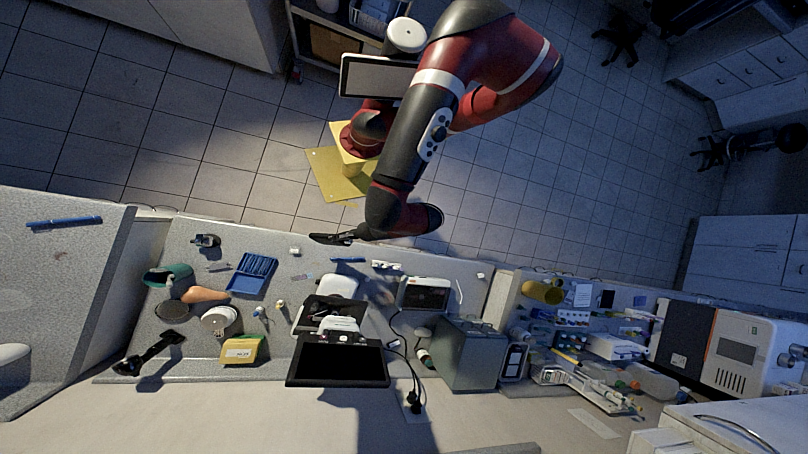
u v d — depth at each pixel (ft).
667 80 8.242
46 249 1.872
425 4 5.721
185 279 2.474
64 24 3.927
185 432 1.769
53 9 3.881
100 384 2.063
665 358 3.814
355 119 2.408
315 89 5.099
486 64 1.182
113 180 4.207
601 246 7.921
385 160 1.242
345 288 2.789
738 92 8.187
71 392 1.937
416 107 1.142
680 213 9.100
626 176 8.106
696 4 5.439
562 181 7.275
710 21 5.805
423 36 1.503
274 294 2.730
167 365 2.359
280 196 5.004
